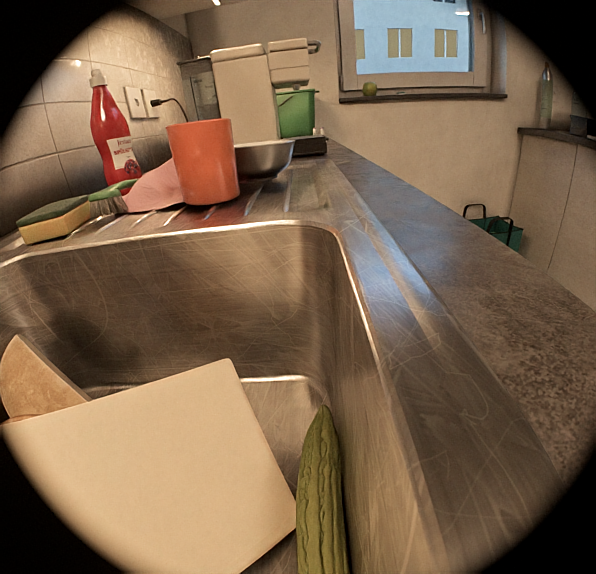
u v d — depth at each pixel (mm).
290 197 364
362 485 137
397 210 264
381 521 99
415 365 101
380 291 145
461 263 167
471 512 59
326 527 176
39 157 460
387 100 1397
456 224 221
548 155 1294
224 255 275
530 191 1472
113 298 296
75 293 293
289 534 201
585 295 1167
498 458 69
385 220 243
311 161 598
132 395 190
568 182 1195
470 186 1610
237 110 642
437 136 1479
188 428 199
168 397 203
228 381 237
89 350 327
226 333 315
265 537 184
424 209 260
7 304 269
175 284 289
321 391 317
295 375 338
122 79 721
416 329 118
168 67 1013
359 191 340
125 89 729
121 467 163
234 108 639
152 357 330
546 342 105
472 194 1633
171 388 208
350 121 1448
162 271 282
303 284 284
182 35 1142
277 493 207
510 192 1623
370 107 1414
